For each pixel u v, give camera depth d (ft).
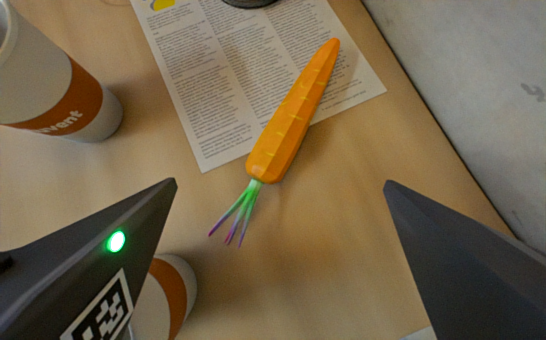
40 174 0.602
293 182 0.589
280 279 0.534
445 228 0.196
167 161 0.606
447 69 0.560
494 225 0.559
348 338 0.505
